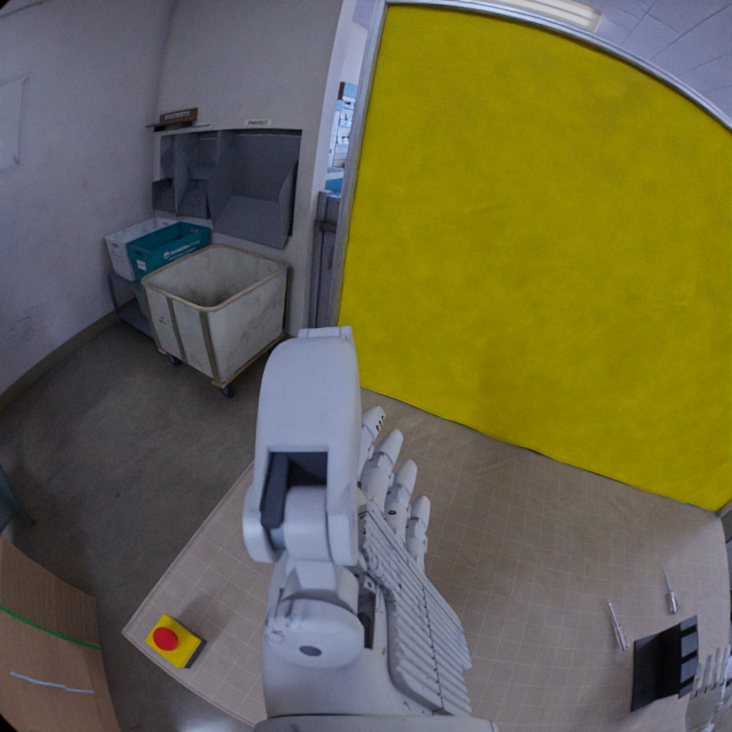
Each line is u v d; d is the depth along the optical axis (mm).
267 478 52
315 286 1935
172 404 1642
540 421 742
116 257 1732
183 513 1195
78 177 1283
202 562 464
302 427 55
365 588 64
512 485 704
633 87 297
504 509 652
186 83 1370
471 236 584
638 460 679
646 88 284
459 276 636
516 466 750
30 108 618
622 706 238
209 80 1327
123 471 1251
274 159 1626
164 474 1312
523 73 375
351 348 71
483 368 729
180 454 1420
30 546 729
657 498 687
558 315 593
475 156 499
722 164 275
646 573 504
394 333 766
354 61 3248
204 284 1965
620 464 708
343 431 57
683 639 254
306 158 1457
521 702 311
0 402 1148
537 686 335
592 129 385
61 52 526
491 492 684
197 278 1881
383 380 853
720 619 312
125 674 539
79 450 1239
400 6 355
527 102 405
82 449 1250
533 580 520
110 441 1348
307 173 1502
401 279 686
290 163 1610
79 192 1350
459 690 57
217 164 1621
